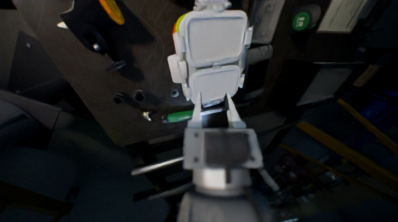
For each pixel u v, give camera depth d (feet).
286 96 1.707
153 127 1.458
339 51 1.843
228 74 0.724
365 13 1.429
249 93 1.524
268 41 1.167
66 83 2.123
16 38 1.608
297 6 1.113
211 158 0.321
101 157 3.797
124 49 0.866
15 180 3.141
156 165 1.950
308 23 1.048
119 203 6.535
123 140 1.416
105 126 1.211
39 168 3.192
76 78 0.864
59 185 3.923
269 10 1.016
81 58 0.802
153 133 1.521
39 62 1.852
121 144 1.445
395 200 2.769
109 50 0.836
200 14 0.474
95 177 4.335
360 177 11.491
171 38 0.933
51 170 3.393
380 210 10.730
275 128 2.805
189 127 0.458
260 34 1.160
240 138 0.347
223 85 0.765
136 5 0.738
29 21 0.606
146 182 5.987
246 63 1.230
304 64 1.393
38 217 4.709
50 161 3.183
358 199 11.818
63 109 2.452
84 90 0.935
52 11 0.618
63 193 4.274
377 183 10.353
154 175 2.395
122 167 4.519
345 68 1.769
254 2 0.890
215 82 0.728
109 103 1.079
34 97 1.534
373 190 3.142
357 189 11.819
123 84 1.022
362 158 3.302
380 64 7.487
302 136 11.606
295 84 1.547
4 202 2.283
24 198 2.638
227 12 0.502
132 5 0.731
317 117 9.486
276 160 14.317
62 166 3.450
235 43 0.613
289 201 20.166
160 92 1.200
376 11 1.553
